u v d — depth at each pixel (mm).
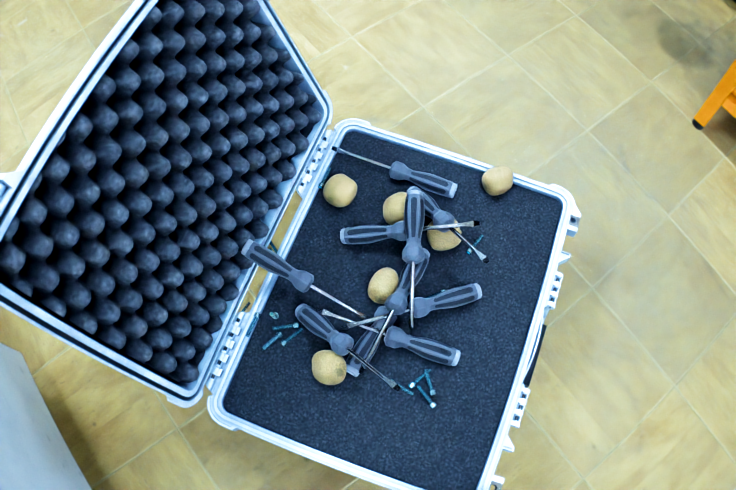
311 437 774
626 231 1067
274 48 818
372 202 914
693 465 888
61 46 1254
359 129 958
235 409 787
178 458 898
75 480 742
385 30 1253
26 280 522
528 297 855
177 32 663
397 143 953
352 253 880
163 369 711
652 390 946
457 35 1250
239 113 755
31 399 781
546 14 1285
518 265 874
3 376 731
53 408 922
